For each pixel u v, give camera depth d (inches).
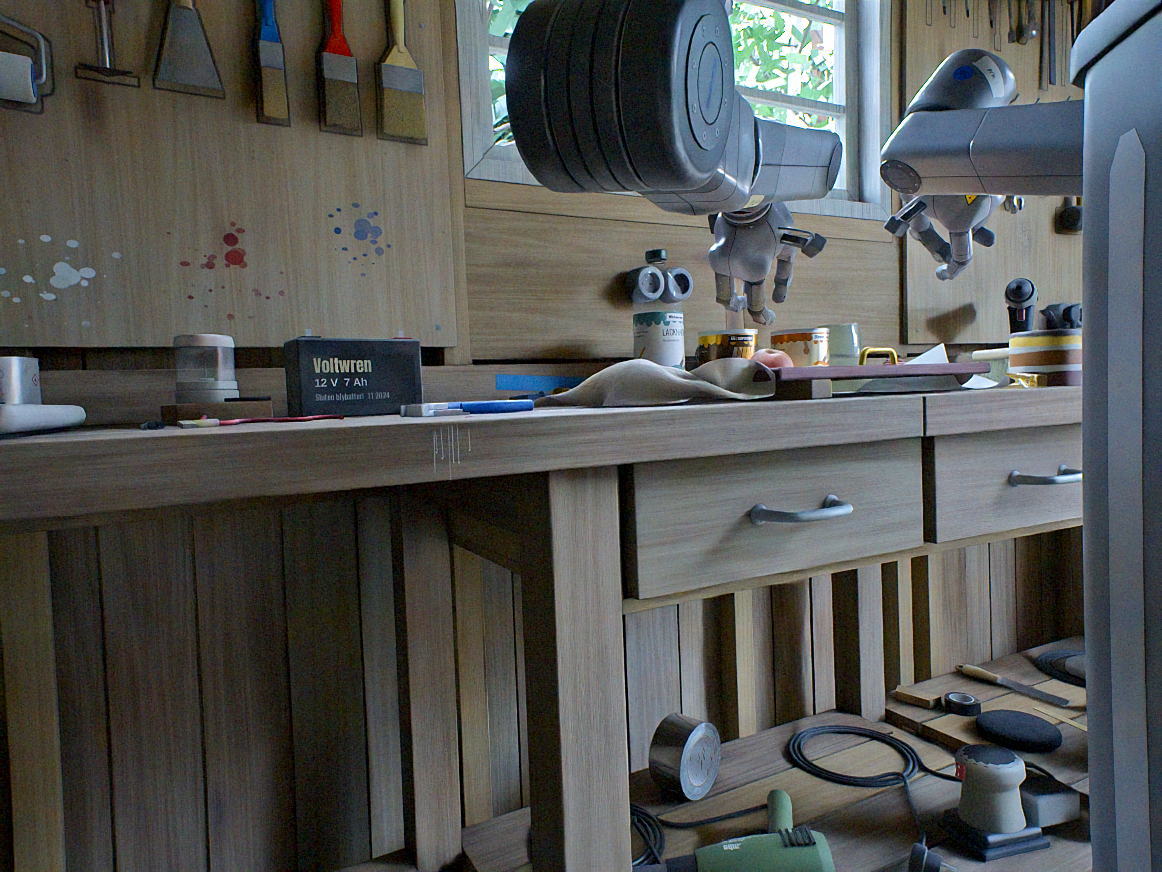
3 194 36.33
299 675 45.43
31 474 17.46
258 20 41.28
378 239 44.54
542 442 23.54
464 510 34.38
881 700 61.49
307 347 34.48
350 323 43.89
